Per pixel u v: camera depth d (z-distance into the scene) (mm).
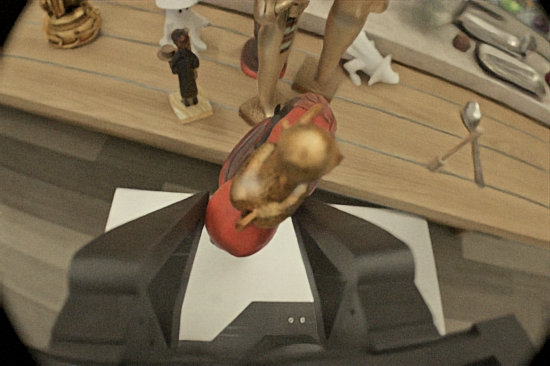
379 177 407
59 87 369
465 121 497
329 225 93
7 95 350
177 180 1173
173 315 93
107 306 62
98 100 372
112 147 1179
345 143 423
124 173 1139
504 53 540
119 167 1146
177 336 97
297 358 60
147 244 75
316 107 126
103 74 392
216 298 327
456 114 510
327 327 99
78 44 402
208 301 323
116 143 1191
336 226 92
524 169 487
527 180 476
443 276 1215
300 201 107
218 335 301
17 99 355
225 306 325
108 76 392
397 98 493
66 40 386
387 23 514
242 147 235
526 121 561
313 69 448
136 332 63
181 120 371
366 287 73
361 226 92
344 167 402
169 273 104
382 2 286
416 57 510
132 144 1204
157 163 1189
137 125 367
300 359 60
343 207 415
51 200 1024
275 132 135
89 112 361
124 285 64
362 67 463
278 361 59
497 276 1269
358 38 448
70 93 368
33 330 807
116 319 59
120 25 445
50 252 942
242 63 442
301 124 73
